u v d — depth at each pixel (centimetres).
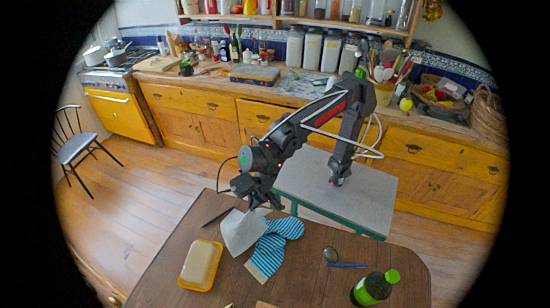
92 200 168.9
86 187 179.2
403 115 117.0
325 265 58.2
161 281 53.6
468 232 152.1
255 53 174.6
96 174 192.1
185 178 192.1
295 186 80.2
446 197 145.4
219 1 159.3
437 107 115.9
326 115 47.3
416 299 50.7
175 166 203.2
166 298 50.5
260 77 135.4
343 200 75.8
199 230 65.9
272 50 171.1
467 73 132.0
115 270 127.4
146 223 156.5
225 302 51.0
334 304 51.0
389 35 138.2
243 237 58.9
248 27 166.8
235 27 170.7
